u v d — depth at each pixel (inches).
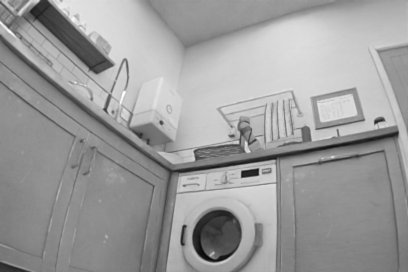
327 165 49.20
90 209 43.75
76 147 43.50
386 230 37.49
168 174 65.74
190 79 121.43
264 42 111.03
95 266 41.30
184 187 62.24
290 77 94.77
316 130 79.47
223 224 68.59
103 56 74.03
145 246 53.25
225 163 59.74
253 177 55.40
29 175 34.69
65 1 71.64
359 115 73.96
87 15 79.99
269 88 96.86
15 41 33.50
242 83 104.62
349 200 43.73
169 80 118.78
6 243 28.27
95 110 47.39
